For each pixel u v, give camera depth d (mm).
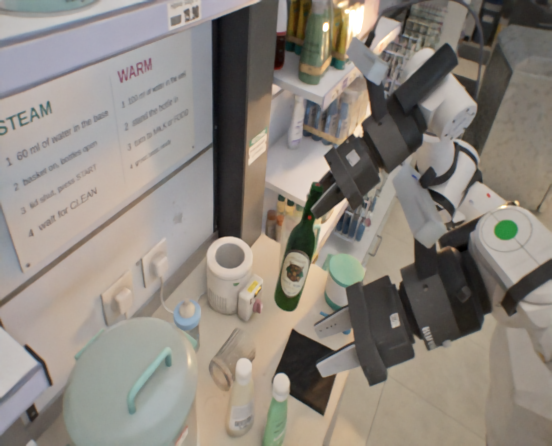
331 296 1121
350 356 502
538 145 3015
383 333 471
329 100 1079
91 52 383
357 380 2063
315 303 1145
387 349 473
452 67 586
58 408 850
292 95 1470
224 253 1101
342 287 1081
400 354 477
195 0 489
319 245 1524
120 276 903
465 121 618
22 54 328
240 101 995
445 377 2137
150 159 867
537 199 3205
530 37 3094
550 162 3047
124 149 791
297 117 1361
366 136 651
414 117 617
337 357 503
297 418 909
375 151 641
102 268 850
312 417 915
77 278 796
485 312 458
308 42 1038
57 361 818
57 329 791
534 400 630
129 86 754
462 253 476
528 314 384
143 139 829
